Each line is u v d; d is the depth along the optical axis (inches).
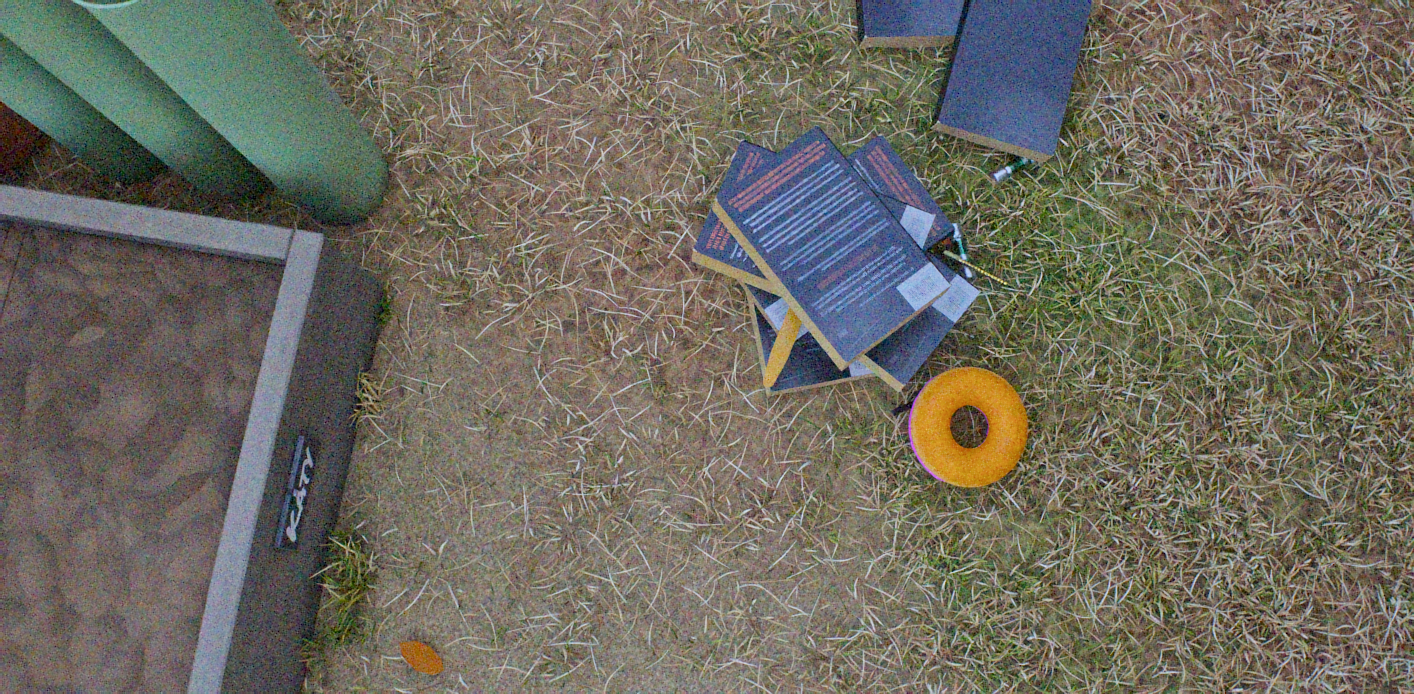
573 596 41.80
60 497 36.40
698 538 42.09
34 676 35.17
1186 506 42.50
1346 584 41.80
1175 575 41.69
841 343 39.09
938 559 42.19
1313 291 43.91
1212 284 44.31
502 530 42.25
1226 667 40.89
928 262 39.76
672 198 45.24
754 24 46.28
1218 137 45.26
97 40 32.59
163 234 37.26
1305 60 46.30
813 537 42.41
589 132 45.86
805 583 42.06
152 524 36.20
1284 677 41.11
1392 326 43.88
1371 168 45.28
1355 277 44.32
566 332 44.14
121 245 38.22
